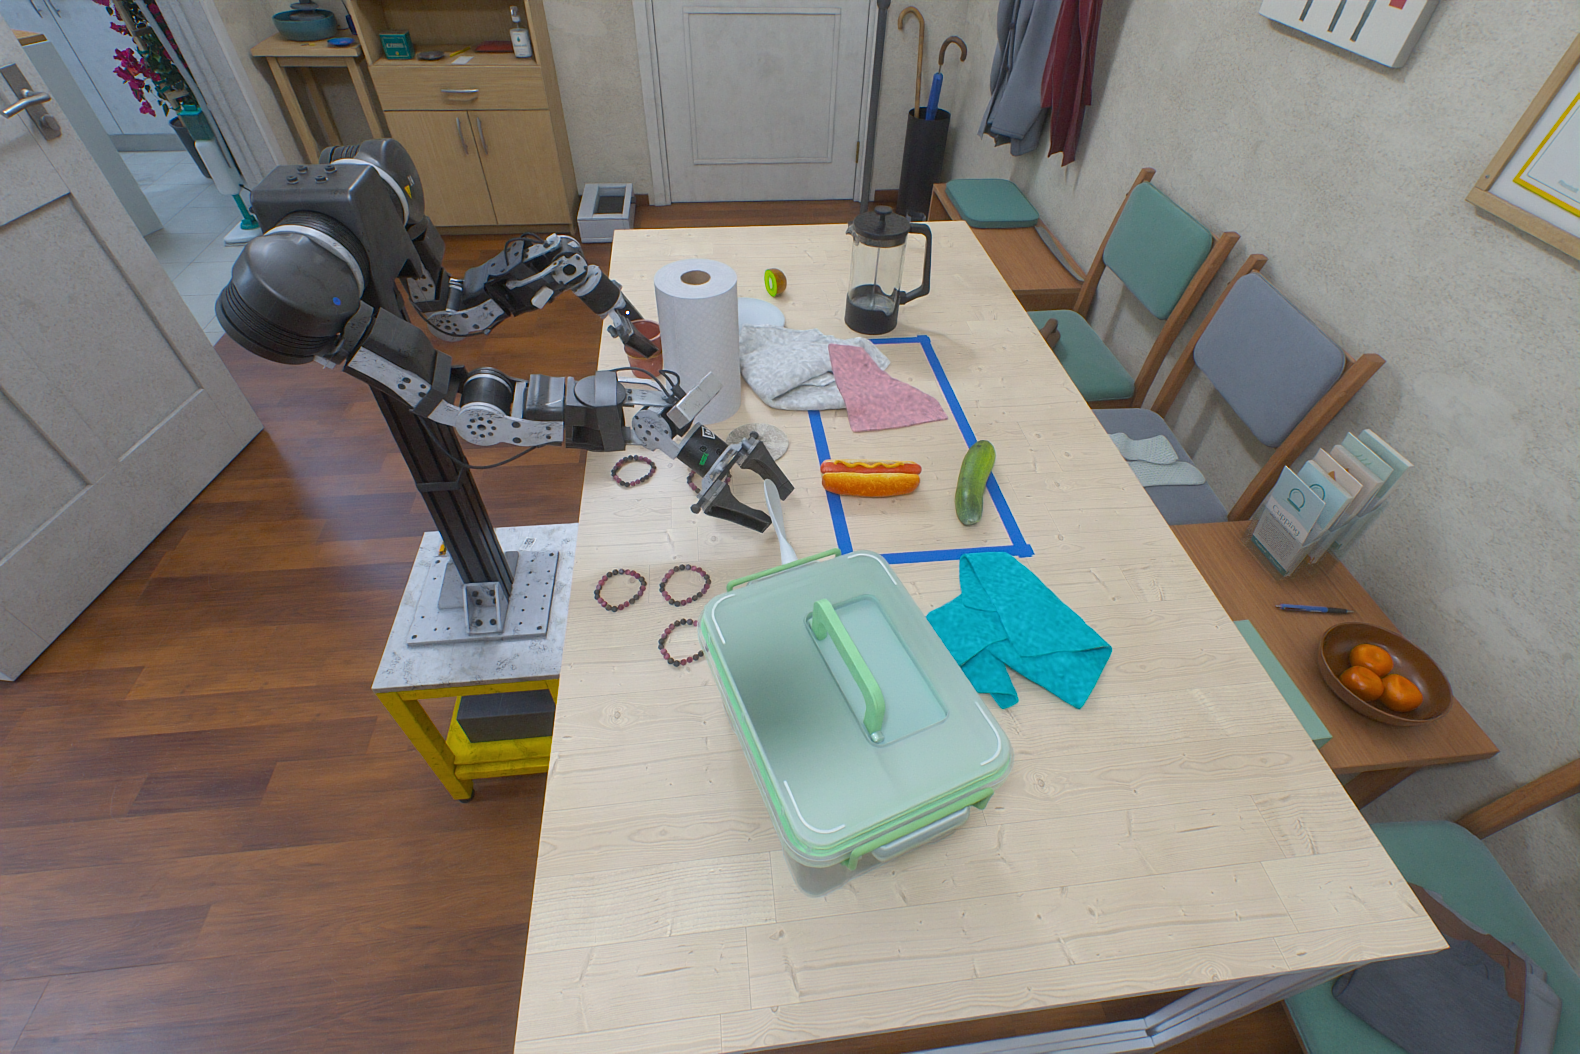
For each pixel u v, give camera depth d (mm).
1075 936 675
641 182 3660
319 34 2892
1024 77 2444
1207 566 1391
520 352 2761
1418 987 932
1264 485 1503
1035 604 915
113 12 3599
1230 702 854
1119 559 1009
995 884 705
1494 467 1156
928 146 3420
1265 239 1603
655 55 3271
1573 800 1074
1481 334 1163
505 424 864
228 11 2723
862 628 721
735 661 677
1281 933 681
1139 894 702
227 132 2864
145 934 1361
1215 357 1626
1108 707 845
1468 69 1159
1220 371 1612
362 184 809
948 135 3633
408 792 1563
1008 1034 1287
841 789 595
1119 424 1798
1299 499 1275
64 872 1433
